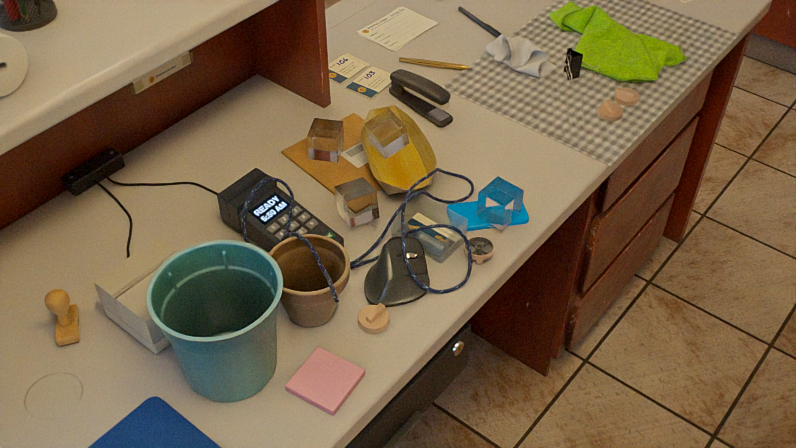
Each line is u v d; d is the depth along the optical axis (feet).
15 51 3.451
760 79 9.716
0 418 3.583
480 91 5.264
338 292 3.735
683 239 7.885
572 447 6.319
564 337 6.414
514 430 6.419
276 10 4.904
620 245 6.224
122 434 3.516
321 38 4.810
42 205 4.517
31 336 3.893
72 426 3.557
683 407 6.573
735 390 6.688
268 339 3.500
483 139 4.934
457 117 5.082
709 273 7.573
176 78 4.889
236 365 3.440
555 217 4.479
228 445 3.497
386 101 5.192
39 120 3.453
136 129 4.824
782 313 7.249
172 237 4.351
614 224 5.824
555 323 6.309
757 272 7.585
